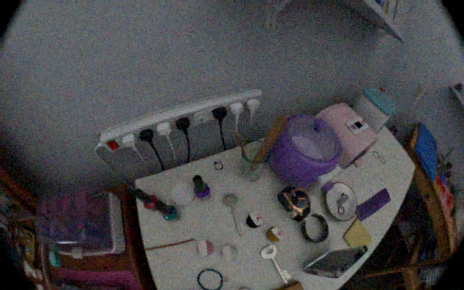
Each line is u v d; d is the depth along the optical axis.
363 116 0.412
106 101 0.230
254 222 0.250
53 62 0.114
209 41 0.241
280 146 0.293
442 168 0.275
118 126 0.272
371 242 0.206
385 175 0.324
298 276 0.198
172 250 0.234
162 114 0.292
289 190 0.264
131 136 0.269
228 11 0.208
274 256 0.231
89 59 0.160
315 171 0.255
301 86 0.429
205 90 0.318
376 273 0.440
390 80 0.705
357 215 0.261
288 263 0.219
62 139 0.214
